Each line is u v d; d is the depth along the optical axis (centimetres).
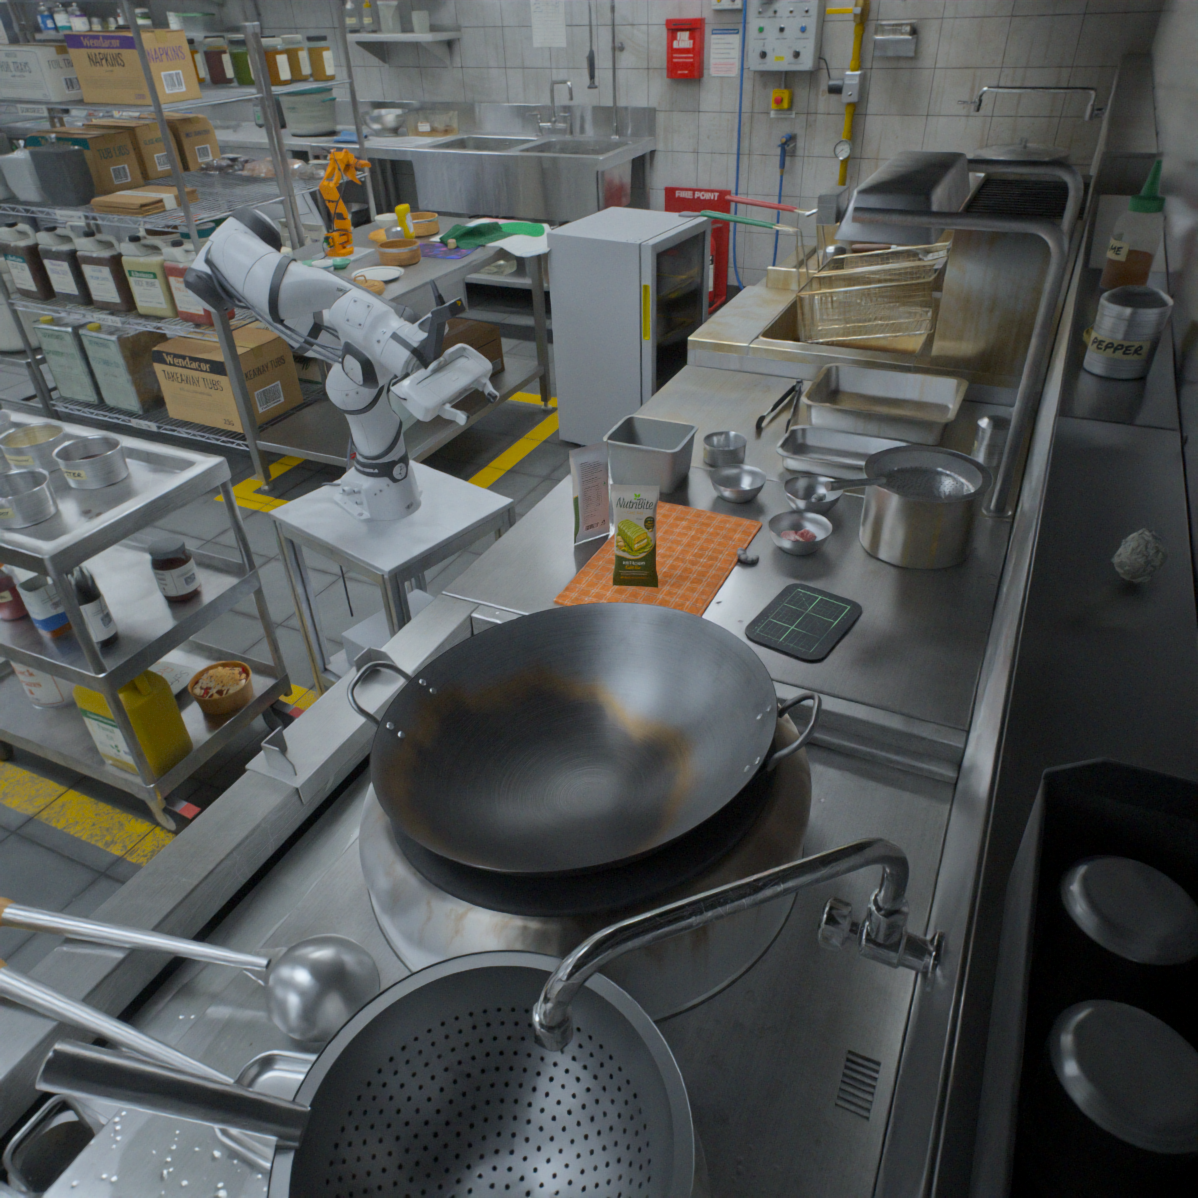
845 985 96.5
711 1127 85.3
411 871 96.8
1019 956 36.8
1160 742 55.8
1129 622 65.8
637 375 350.3
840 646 137.1
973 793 69.0
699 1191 71.9
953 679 129.9
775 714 99.7
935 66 440.8
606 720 119.8
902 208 151.9
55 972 96.1
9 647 192.9
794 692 128.7
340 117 591.2
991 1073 37.1
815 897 105.7
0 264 411.2
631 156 490.8
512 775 114.2
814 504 166.7
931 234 151.5
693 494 178.4
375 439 201.2
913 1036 73.4
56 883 204.9
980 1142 35.8
